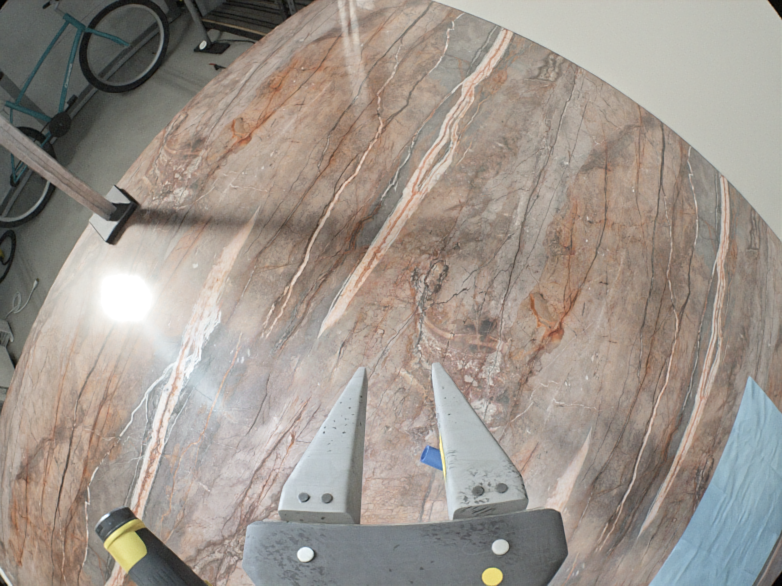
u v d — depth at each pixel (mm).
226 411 306
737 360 294
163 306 334
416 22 427
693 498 259
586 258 331
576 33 357
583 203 346
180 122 396
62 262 1336
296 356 318
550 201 347
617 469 278
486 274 330
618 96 388
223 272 340
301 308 328
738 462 261
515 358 310
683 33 243
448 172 358
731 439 270
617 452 283
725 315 308
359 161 365
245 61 419
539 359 309
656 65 312
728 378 290
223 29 1602
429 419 301
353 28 427
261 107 392
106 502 280
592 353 308
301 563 96
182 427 303
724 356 297
